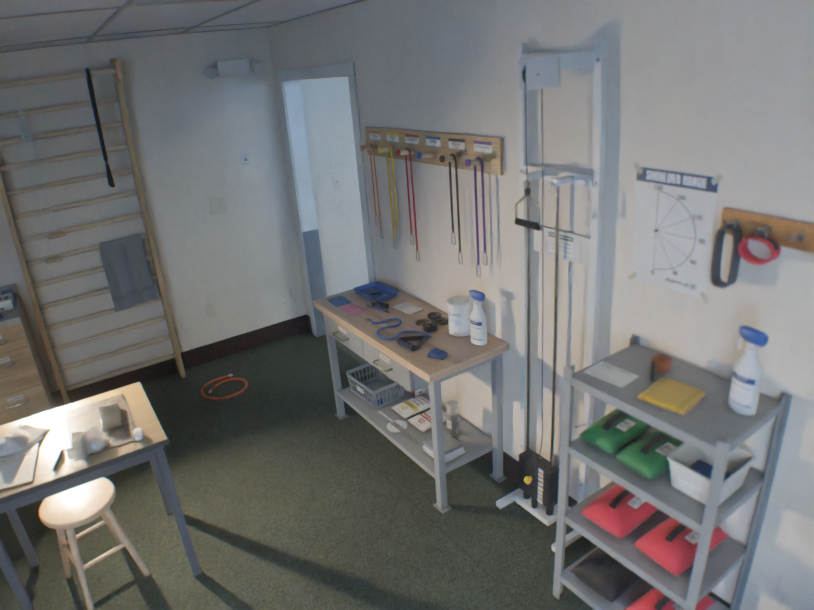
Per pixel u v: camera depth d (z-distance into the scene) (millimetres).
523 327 2629
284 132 4379
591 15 1943
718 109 1669
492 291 2820
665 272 1982
